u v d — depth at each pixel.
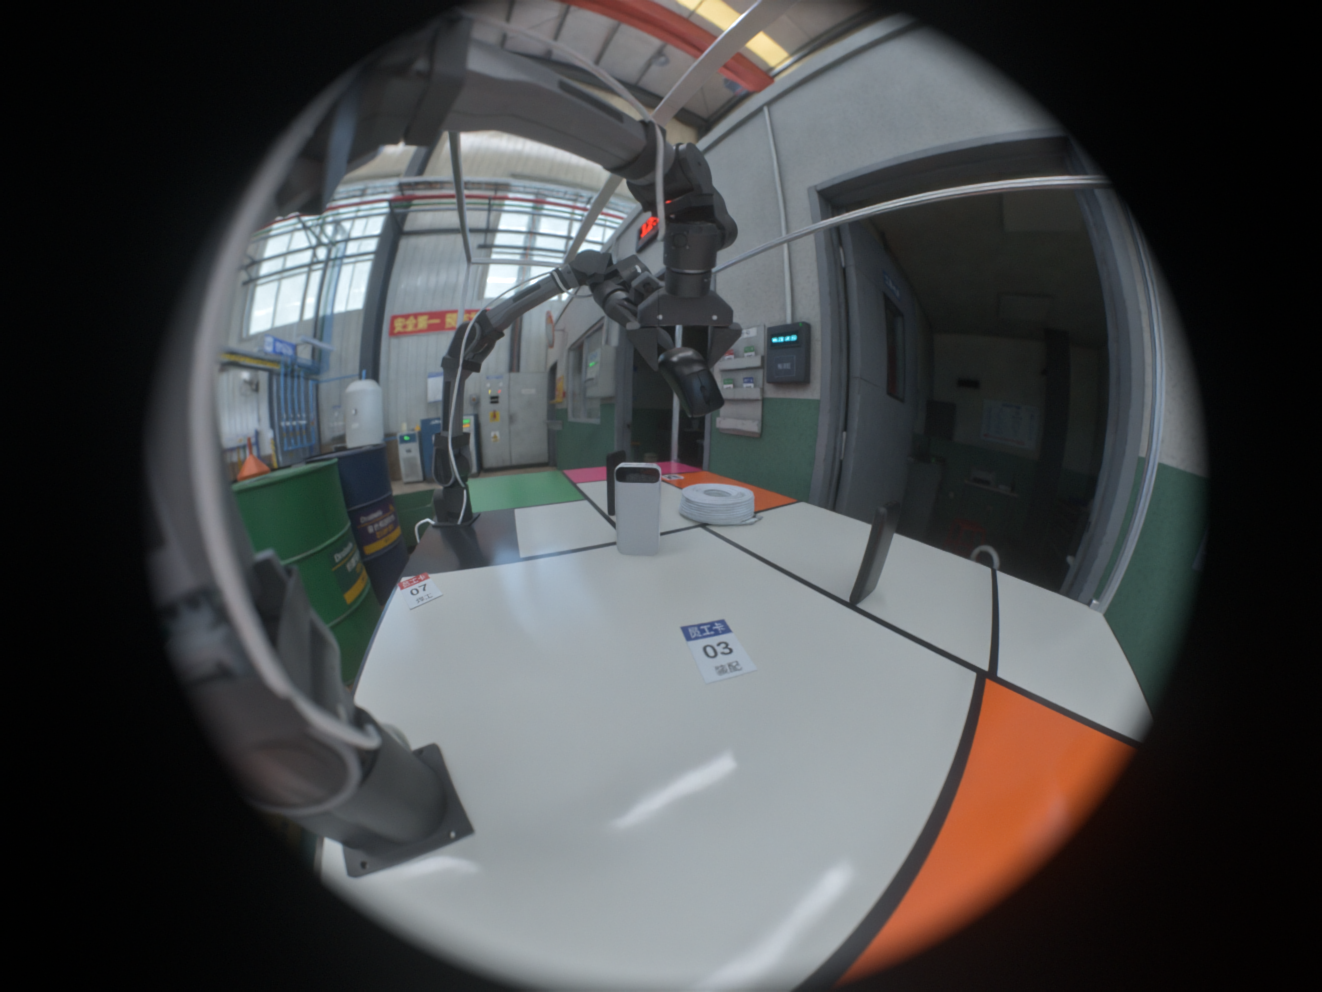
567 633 0.269
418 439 3.838
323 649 0.053
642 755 0.143
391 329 3.267
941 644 0.208
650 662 0.241
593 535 0.524
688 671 0.231
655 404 5.064
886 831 0.055
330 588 0.495
